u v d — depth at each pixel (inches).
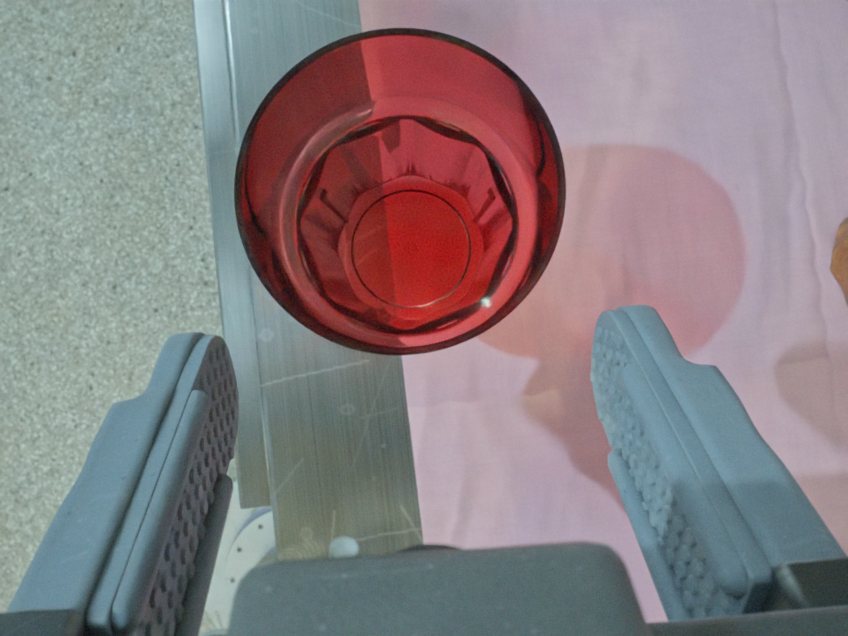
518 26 10.36
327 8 10.49
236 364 12.01
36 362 46.77
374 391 10.16
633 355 5.01
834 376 9.96
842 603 3.13
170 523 3.99
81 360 46.70
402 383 10.16
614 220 10.17
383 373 10.17
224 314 12.07
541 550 2.09
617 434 5.52
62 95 47.73
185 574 4.49
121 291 46.89
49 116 47.68
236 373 12.01
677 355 4.97
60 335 46.83
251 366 12.01
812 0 10.27
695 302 10.08
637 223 10.16
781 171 10.15
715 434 4.20
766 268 10.08
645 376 4.78
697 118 10.22
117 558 3.64
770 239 10.10
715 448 4.10
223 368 5.64
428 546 2.24
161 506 3.98
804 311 10.03
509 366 10.09
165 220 47.07
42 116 47.69
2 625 3.23
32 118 47.70
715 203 10.15
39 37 48.01
